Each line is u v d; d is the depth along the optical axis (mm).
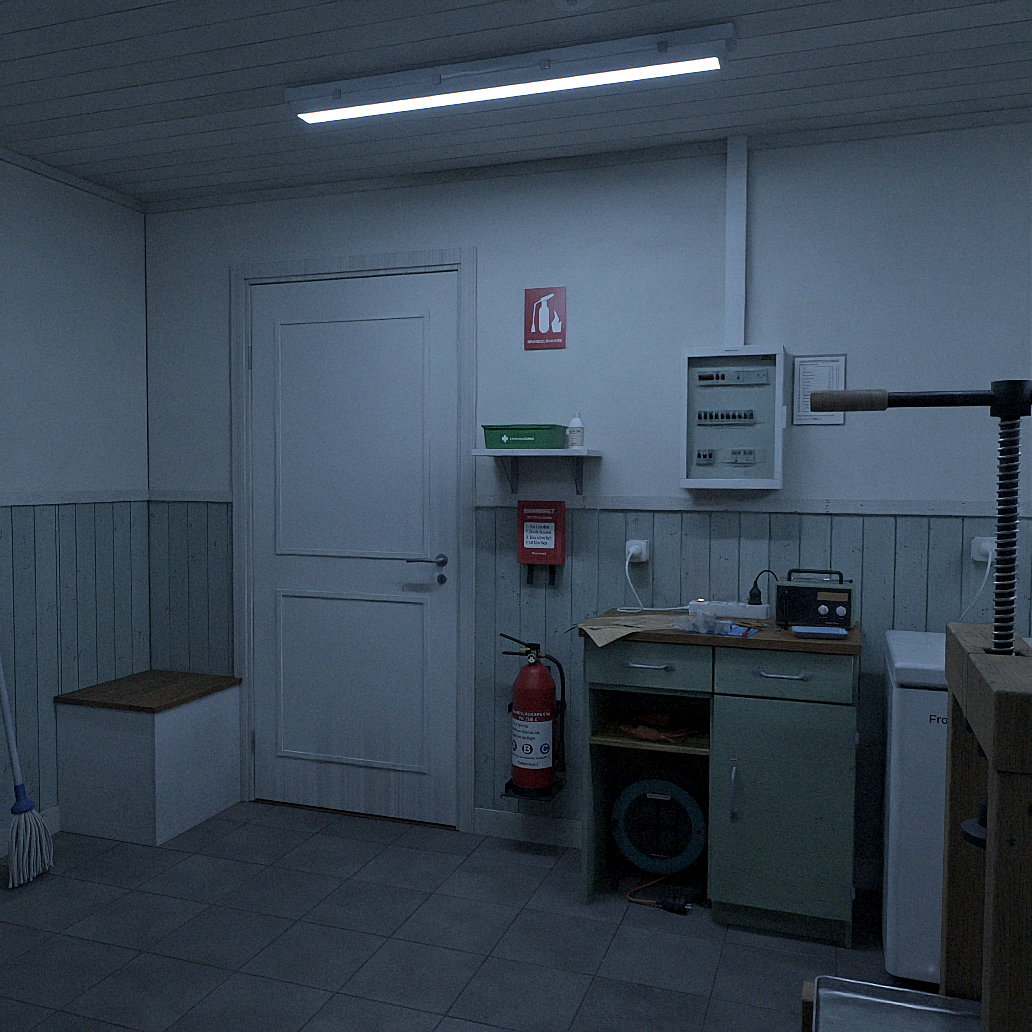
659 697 3174
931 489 2890
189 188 3586
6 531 3202
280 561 3674
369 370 3510
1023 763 1012
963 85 2598
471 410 3359
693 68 2498
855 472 2960
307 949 2597
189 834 3413
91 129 2971
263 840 3361
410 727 3519
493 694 3395
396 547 3505
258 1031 2216
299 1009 2307
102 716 3351
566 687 3302
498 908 2847
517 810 3383
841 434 2968
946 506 2868
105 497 3619
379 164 3295
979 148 2806
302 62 2476
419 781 3516
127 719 3315
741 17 2218
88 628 3563
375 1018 2271
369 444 3524
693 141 3047
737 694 2692
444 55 2429
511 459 3326
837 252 2949
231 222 3673
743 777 2677
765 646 2629
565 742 3312
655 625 2838
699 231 3086
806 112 2798
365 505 3540
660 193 3122
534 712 3169
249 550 3707
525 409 3310
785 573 3042
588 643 2810
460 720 3425
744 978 2461
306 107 2628
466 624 3401
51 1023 2243
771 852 2660
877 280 2914
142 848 3285
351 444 3549
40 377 3327
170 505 3824
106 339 3621
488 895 2935
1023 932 1024
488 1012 2299
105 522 3634
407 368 3459
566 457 3268
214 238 3702
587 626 2810
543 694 3173
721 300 3072
